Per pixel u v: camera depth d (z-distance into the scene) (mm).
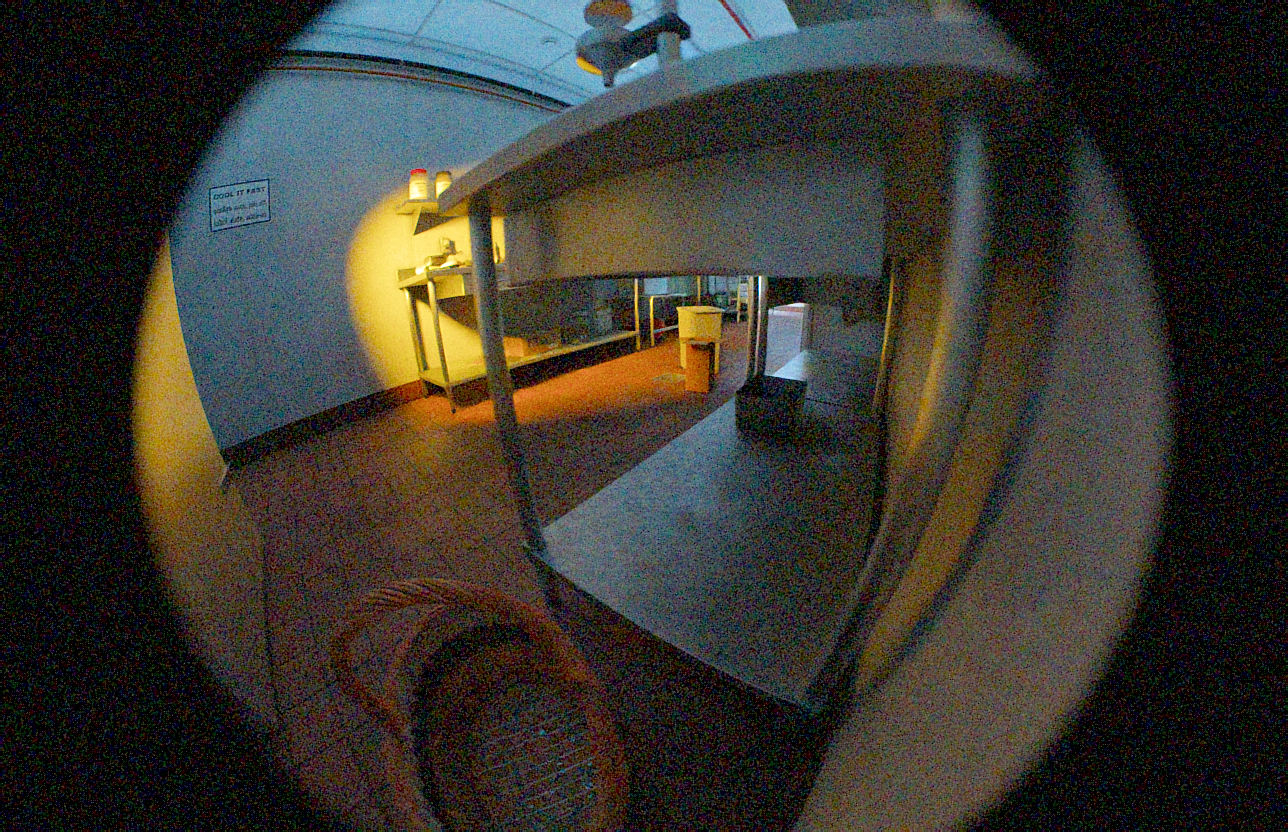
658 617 526
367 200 1638
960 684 131
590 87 2577
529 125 2433
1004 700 84
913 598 304
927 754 118
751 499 830
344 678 190
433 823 174
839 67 128
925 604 259
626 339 4247
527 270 528
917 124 164
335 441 1642
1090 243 81
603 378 2629
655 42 306
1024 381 166
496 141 2255
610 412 1968
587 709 315
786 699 370
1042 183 117
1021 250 167
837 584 555
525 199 442
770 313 7349
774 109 192
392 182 1733
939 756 105
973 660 130
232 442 1216
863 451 1021
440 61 1577
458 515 1086
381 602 206
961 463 282
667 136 257
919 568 324
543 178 355
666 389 2333
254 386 1313
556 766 400
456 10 1155
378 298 1922
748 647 460
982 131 112
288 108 934
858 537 665
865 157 221
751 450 1068
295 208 1259
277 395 1455
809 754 384
